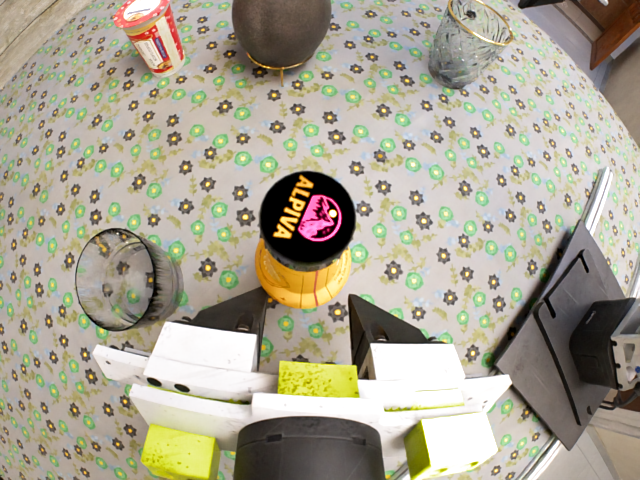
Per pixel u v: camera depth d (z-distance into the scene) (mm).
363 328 153
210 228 309
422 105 353
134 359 117
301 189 84
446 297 311
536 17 1630
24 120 319
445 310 308
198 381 105
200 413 96
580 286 286
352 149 335
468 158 344
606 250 339
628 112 925
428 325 304
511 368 274
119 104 331
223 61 349
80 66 341
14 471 207
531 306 315
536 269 324
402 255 316
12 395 243
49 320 274
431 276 314
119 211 305
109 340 278
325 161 330
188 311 292
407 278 312
